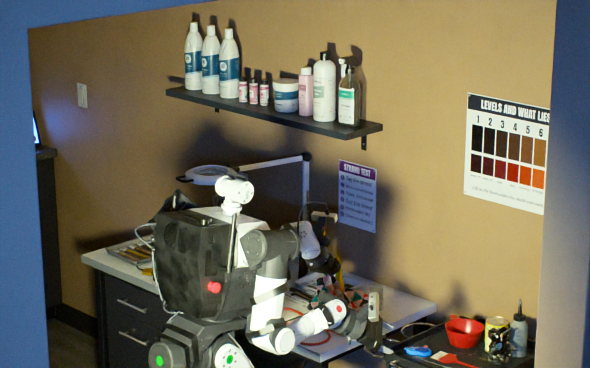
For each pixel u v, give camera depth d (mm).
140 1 1625
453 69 4327
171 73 5421
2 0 1480
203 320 3843
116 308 5091
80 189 6106
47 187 6216
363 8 4560
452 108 4367
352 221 4825
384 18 4499
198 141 5389
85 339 6256
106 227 6018
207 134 5336
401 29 4454
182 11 5281
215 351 3846
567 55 2518
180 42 5334
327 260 4354
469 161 4358
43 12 1524
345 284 4768
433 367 4029
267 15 4923
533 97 4117
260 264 3675
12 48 1504
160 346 3759
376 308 3872
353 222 4823
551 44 4025
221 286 3748
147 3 1633
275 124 5023
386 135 4612
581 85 2510
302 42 4818
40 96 6182
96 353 6100
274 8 4887
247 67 5069
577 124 2536
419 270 4639
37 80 6170
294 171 5003
